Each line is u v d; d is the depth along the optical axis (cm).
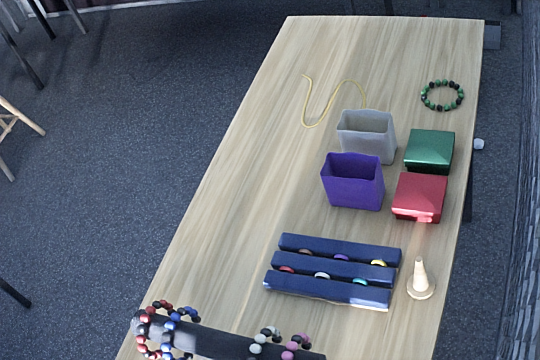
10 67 326.3
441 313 75.0
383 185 89.6
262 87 118.0
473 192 173.9
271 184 99.6
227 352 62.8
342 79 112.9
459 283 155.0
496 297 148.3
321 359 59.8
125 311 180.6
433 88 104.3
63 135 256.9
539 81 83.4
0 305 197.0
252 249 91.5
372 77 110.9
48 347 178.3
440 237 83.1
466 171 89.6
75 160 241.3
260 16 275.4
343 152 96.4
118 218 210.0
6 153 262.9
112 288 188.5
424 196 84.7
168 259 94.8
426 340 73.0
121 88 267.9
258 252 90.8
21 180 244.2
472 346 141.2
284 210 95.0
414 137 93.0
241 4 288.7
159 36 290.6
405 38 116.4
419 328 74.5
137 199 213.8
